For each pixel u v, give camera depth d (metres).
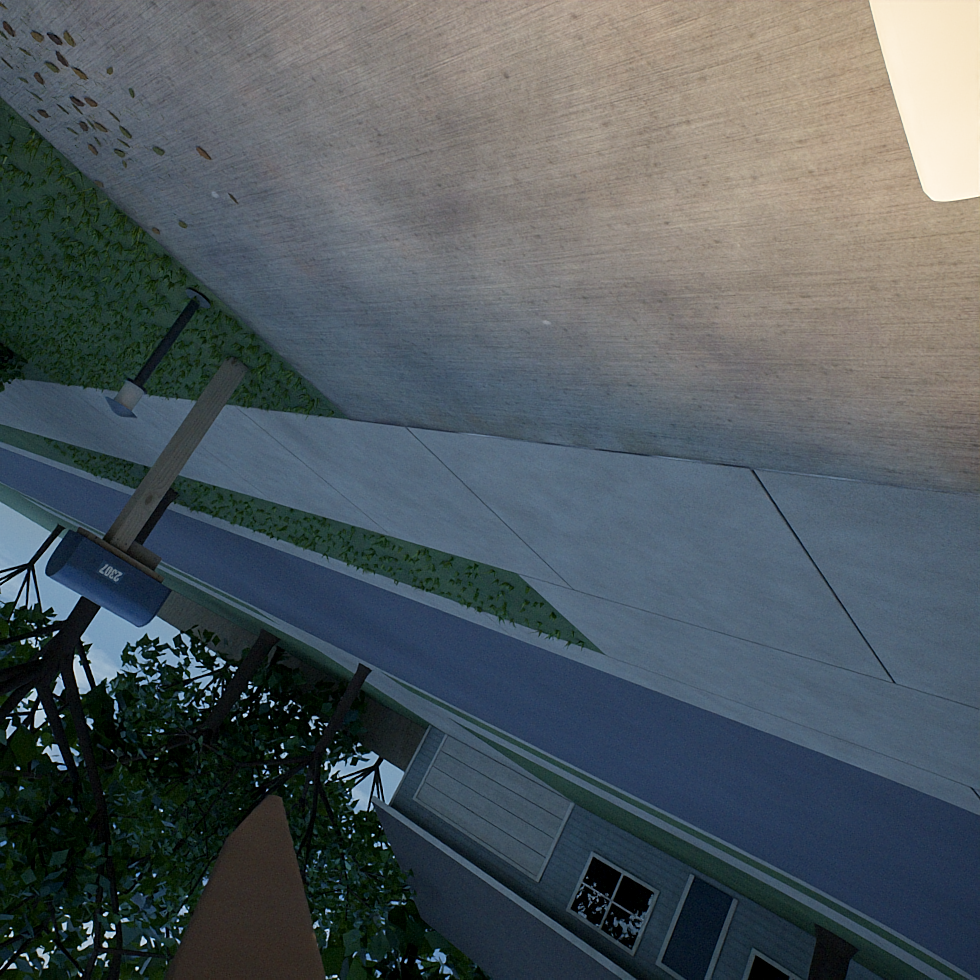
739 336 1.868
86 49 2.240
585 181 1.692
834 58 1.223
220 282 3.183
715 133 1.432
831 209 1.447
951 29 0.399
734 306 1.790
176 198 2.746
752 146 1.417
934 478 1.958
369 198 2.151
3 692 8.138
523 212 1.878
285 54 1.833
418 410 3.269
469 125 1.725
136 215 3.044
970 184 0.455
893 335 1.629
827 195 1.426
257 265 2.870
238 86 2.026
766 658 3.714
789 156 1.397
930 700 3.160
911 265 1.466
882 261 1.489
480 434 3.153
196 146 2.382
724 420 2.199
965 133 0.434
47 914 7.491
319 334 3.118
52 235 3.690
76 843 7.981
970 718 3.118
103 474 11.742
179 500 9.795
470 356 2.629
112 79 2.304
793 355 1.830
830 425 1.982
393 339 2.816
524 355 2.445
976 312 1.488
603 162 1.622
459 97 1.671
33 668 8.566
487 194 1.889
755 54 1.274
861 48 1.195
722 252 1.668
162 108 2.299
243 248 2.810
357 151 2.003
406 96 1.748
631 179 1.623
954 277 1.446
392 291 2.523
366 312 2.743
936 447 1.857
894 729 3.658
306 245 2.555
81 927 9.674
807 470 2.204
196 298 3.453
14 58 2.494
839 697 3.663
